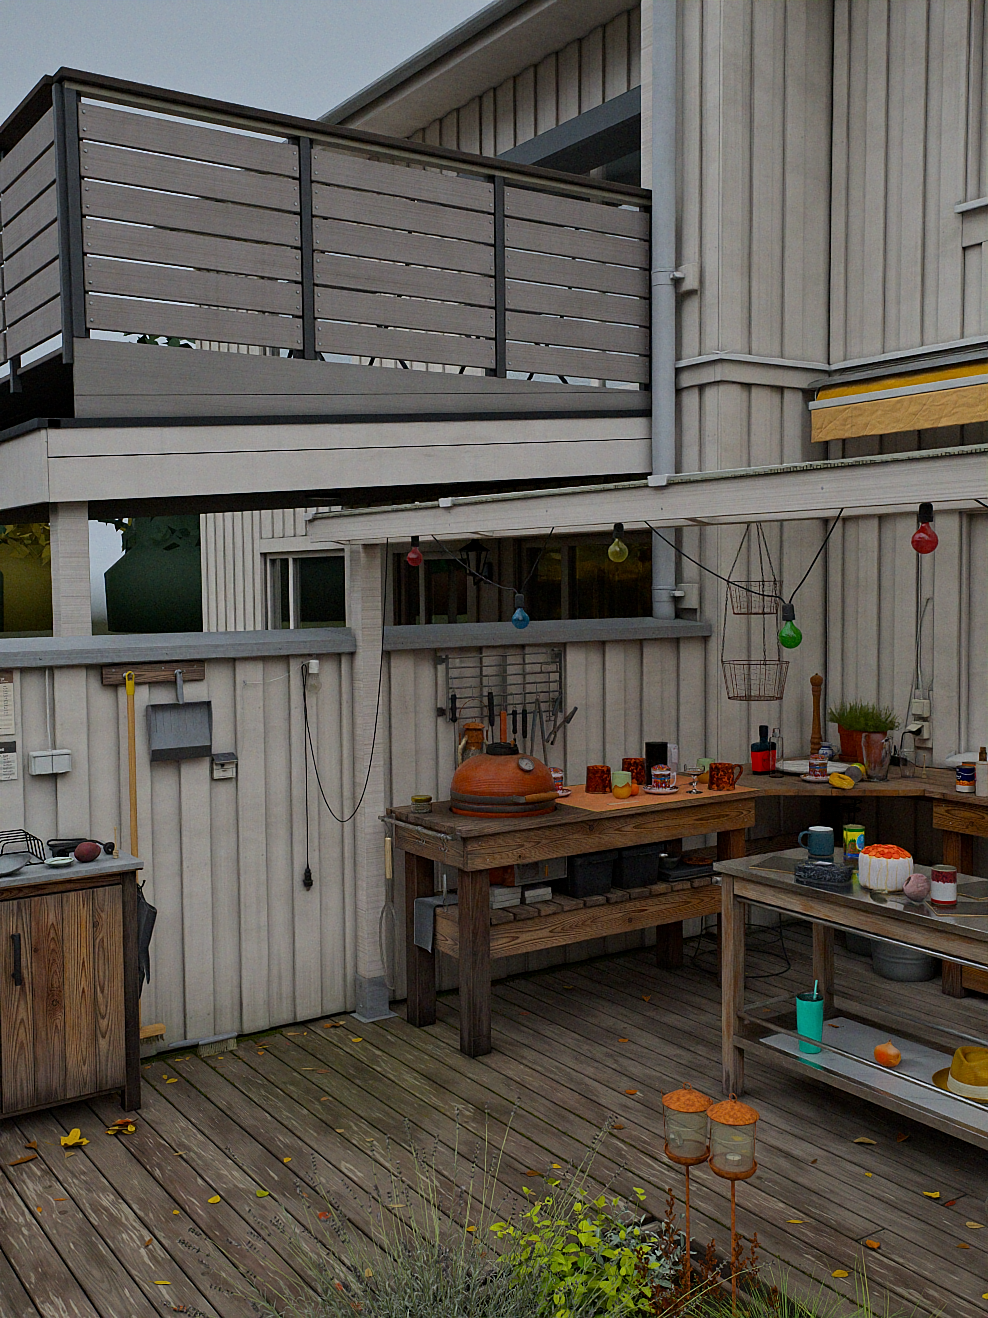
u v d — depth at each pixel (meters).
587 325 6.510
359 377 5.818
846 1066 4.308
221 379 5.461
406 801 5.662
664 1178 4.031
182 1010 5.160
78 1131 4.368
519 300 6.276
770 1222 3.762
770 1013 5.521
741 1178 3.323
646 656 6.387
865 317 6.645
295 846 5.376
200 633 5.355
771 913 6.821
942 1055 4.404
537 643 5.967
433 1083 4.795
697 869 5.686
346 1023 5.448
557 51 8.673
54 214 5.179
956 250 6.194
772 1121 4.440
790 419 6.710
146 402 5.285
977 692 6.263
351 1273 3.507
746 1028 4.675
